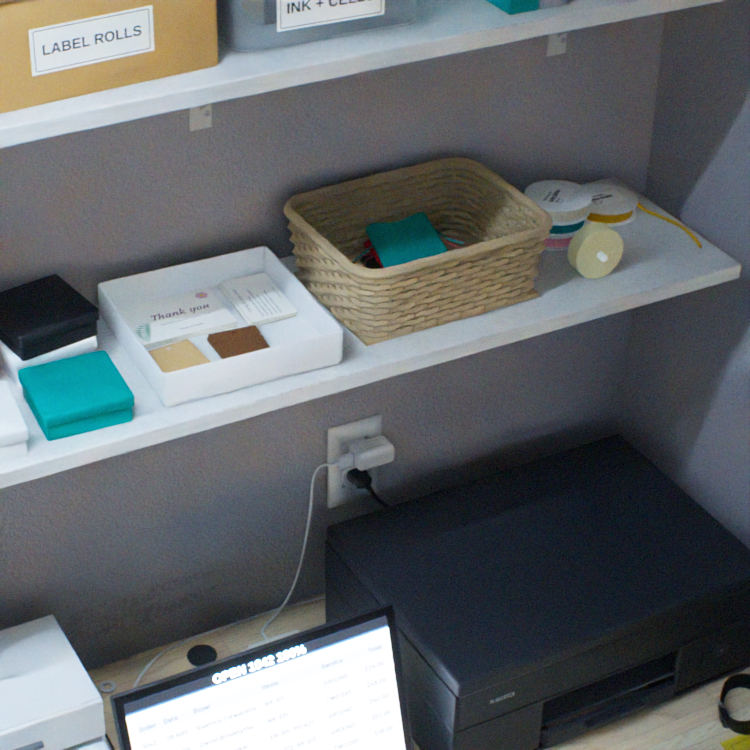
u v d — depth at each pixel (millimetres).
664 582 1935
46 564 1953
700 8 1907
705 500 2145
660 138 2039
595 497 2066
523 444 2216
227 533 2057
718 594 1929
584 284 1841
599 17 1617
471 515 2038
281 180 1840
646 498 2064
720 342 2034
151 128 1735
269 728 1784
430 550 1984
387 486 2141
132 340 1686
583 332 2165
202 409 1645
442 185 1898
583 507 2050
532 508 2049
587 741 1947
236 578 2100
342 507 2123
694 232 1939
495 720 1865
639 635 1908
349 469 2087
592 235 1818
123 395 1611
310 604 2146
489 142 1944
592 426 2260
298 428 2026
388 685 1837
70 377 1636
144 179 1761
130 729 1714
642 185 2086
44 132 1411
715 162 1955
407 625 1881
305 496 2085
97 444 1598
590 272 1844
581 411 2236
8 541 1911
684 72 1964
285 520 2090
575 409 2229
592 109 1990
